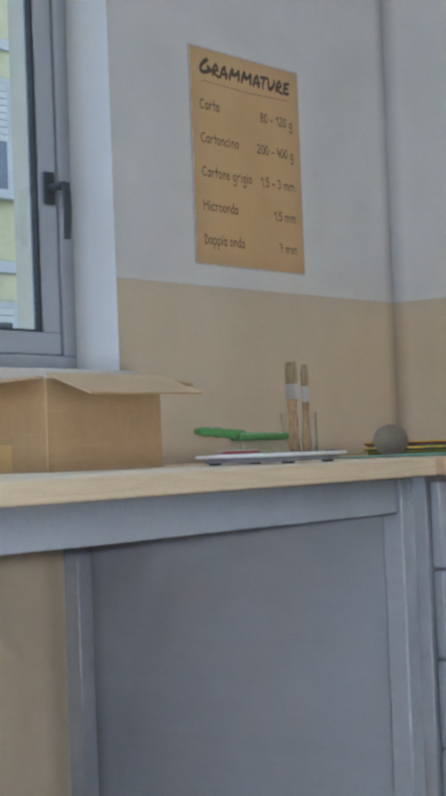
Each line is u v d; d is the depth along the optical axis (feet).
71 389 8.784
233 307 11.841
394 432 11.433
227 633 9.692
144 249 11.073
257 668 9.546
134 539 6.807
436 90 13.391
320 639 9.255
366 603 9.054
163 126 11.309
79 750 9.980
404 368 13.575
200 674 9.826
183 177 11.458
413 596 8.530
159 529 6.940
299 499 7.787
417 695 8.509
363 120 13.418
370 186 13.450
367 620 9.049
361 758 9.071
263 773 9.514
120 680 10.248
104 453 8.976
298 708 9.353
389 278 13.614
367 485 8.277
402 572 8.481
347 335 13.042
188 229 11.472
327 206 12.916
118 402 9.097
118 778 10.255
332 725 9.199
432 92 13.416
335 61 13.124
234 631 9.658
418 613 8.835
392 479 8.474
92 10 10.970
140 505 6.849
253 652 9.565
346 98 13.227
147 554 10.106
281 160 12.418
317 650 9.268
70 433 8.758
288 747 9.397
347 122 13.219
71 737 10.024
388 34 13.696
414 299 13.519
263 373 12.095
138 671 10.150
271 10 12.438
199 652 9.832
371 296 13.371
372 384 13.304
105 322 10.880
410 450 11.919
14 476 7.561
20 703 9.894
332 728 9.199
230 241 11.842
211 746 9.768
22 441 8.732
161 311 11.177
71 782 10.215
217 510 7.270
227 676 9.691
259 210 12.153
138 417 9.232
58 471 8.665
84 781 9.954
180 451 11.261
